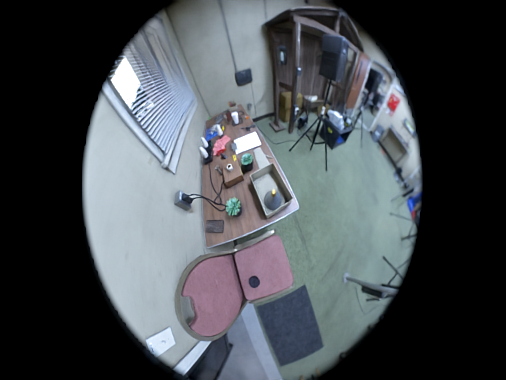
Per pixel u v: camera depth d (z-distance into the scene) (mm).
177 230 397
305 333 478
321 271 845
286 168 1607
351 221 965
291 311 704
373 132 1401
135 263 119
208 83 1338
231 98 1760
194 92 1129
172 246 324
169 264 264
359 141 1517
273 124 2165
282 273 505
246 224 610
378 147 1265
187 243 435
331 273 782
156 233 261
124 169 155
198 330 144
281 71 1462
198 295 249
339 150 1538
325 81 1653
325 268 843
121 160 140
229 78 1414
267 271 530
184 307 210
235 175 700
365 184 1086
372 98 1709
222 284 394
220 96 1639
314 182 1391
